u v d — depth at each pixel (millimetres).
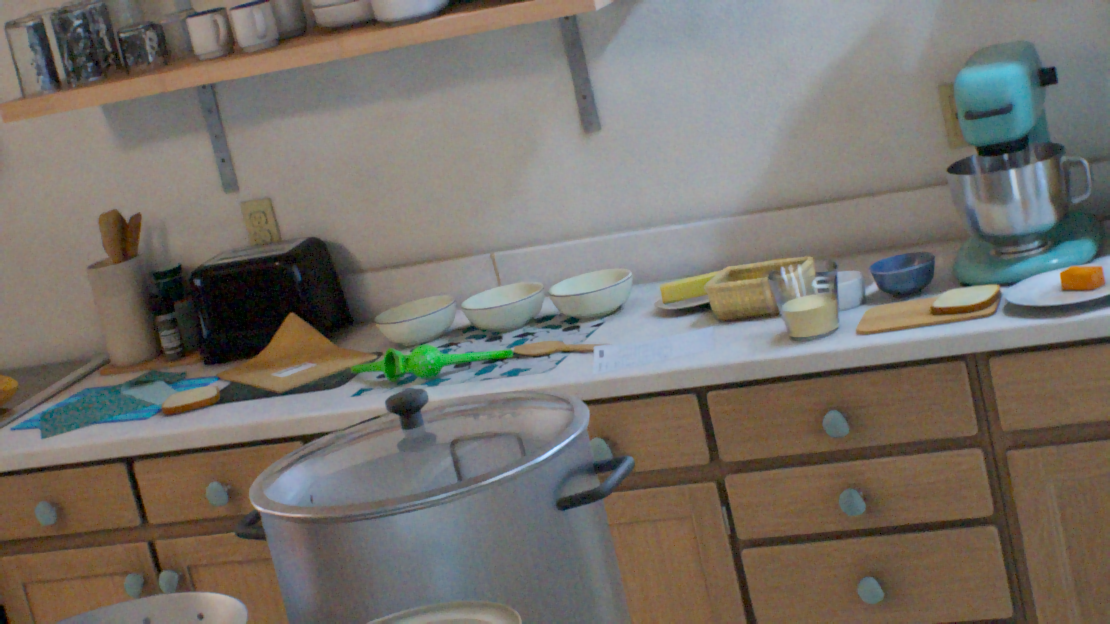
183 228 4945
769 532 3997
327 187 4803
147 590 4468
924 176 4376
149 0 4821
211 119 4844
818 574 3988
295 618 2343
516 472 2257
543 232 4669
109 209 4994
